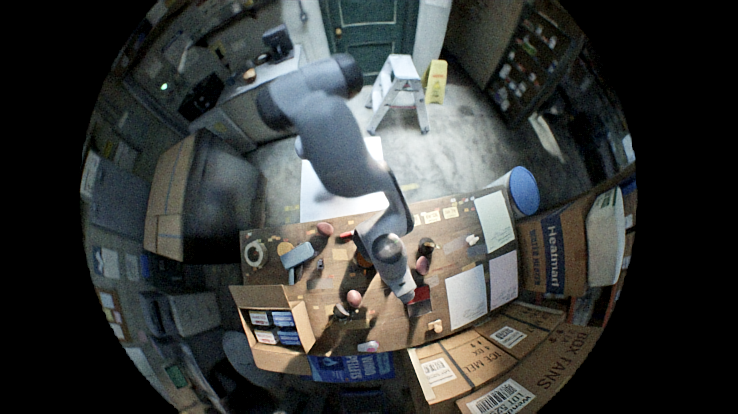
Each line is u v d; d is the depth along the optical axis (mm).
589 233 191
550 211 558
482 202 729
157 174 813
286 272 707
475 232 694
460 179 1676
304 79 238
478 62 1819
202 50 803
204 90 951
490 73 1690
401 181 1715
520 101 1402
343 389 1046
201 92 927
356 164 272
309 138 237
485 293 601
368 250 404
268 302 542
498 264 633
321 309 651
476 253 666
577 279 207
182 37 477
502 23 858
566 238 325
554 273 367
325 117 220
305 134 236
